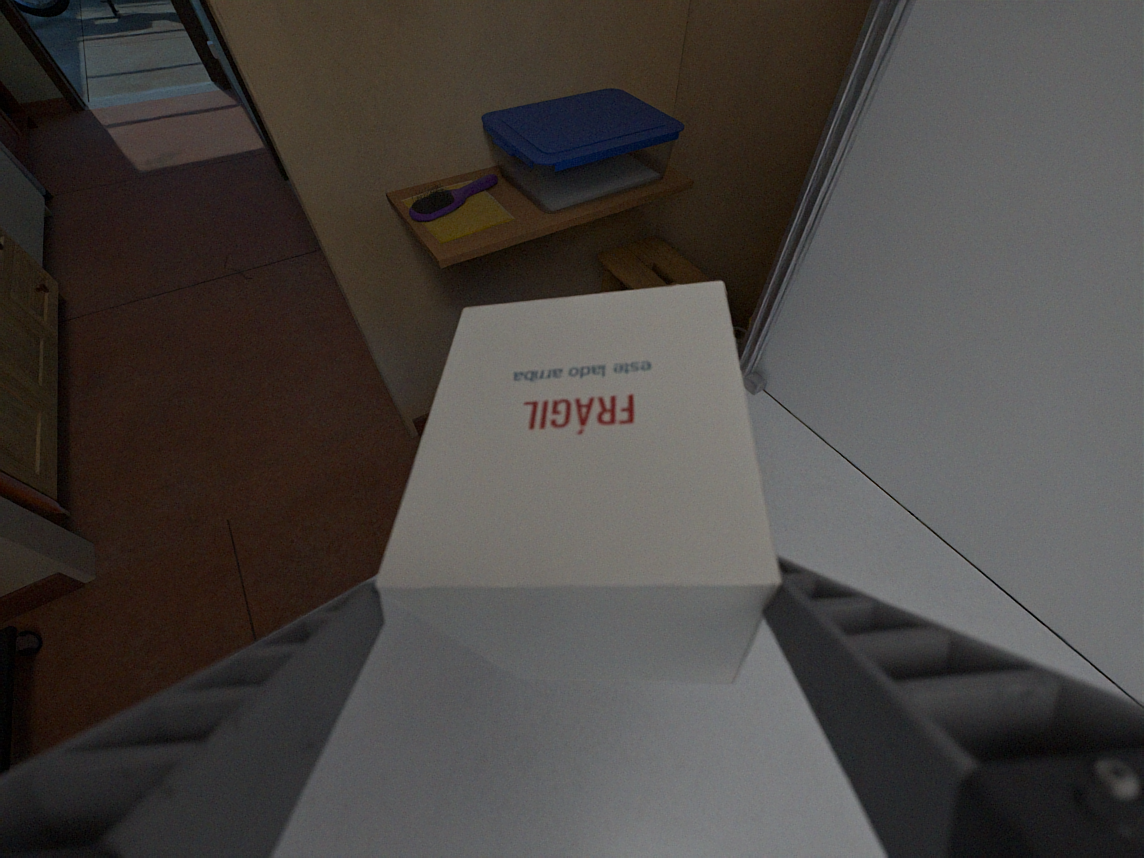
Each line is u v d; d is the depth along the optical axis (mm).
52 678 1151
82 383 1718
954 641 78
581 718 365
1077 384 326
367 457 1566
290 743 81
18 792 63
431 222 970
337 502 1463
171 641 1210
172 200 2498
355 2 812
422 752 349
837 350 471
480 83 1003
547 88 1086
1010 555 418
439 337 1395
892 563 450
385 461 1559
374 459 1562
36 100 3008
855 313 438
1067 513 366
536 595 113
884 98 345
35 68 2923
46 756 66
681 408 132
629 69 1165
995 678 68
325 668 93
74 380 1726
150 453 1548
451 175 1098
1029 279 322
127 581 1297
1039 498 378
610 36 1086
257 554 1355
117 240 2263
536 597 114
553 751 352
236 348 1852
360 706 365
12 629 1125
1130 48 246
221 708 77
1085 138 273
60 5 4240
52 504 1290
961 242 345
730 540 107
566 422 135
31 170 2640
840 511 483
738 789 342
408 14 862
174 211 2434
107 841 52
